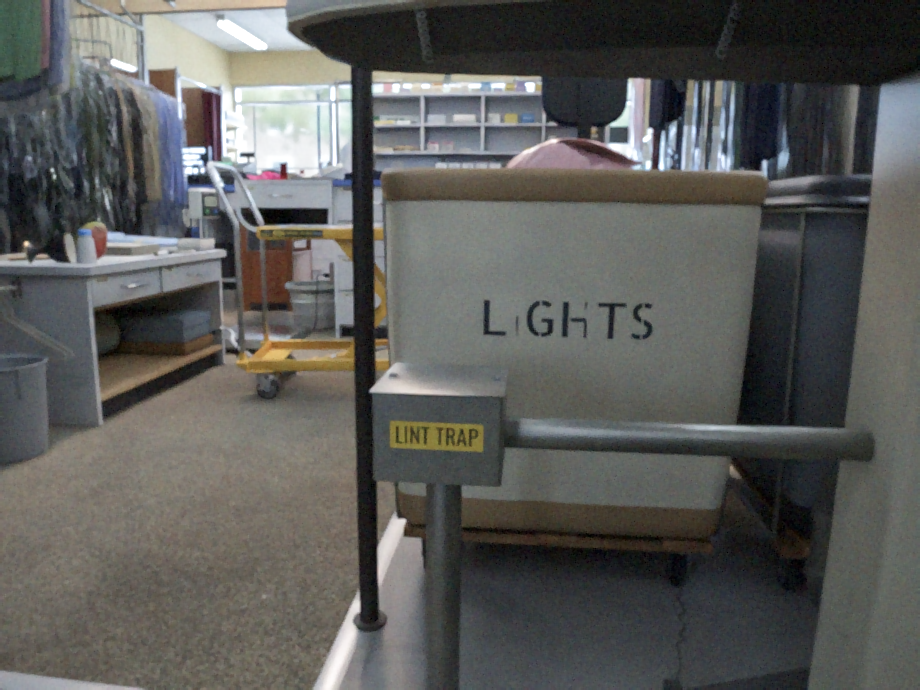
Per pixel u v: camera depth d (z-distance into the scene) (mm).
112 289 2237
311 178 3635
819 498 1021
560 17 604
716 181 1030
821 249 1076
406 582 1289
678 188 1038
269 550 1403
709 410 1113
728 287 1067
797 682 933
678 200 1044
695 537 1182
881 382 726
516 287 1100
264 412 2375
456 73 765
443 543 803
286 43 8793
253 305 5080
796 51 626
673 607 1210
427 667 848
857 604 757
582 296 1091
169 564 1336
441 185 1075
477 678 1019
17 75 1896
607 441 764
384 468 741
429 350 1139
